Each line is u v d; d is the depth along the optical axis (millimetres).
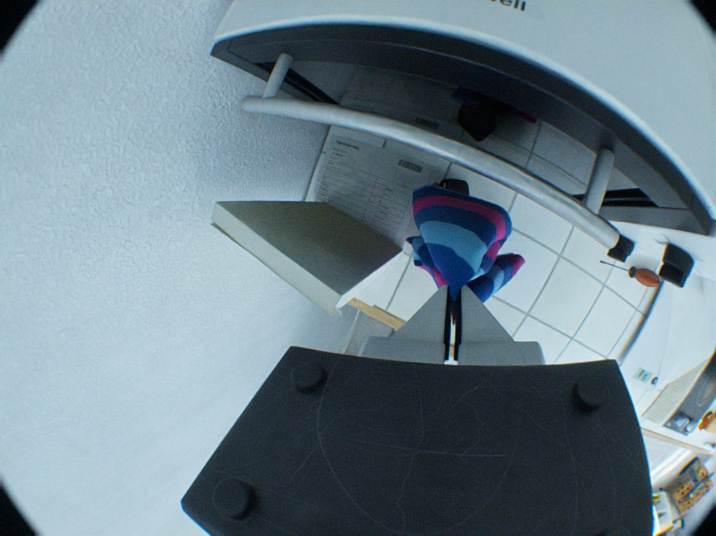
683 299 161
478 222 124
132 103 101
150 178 154
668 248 82
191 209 215
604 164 68
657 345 196
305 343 772
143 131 124
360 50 91
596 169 72
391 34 76
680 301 165
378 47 84
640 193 79
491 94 88
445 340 70
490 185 290
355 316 1363
